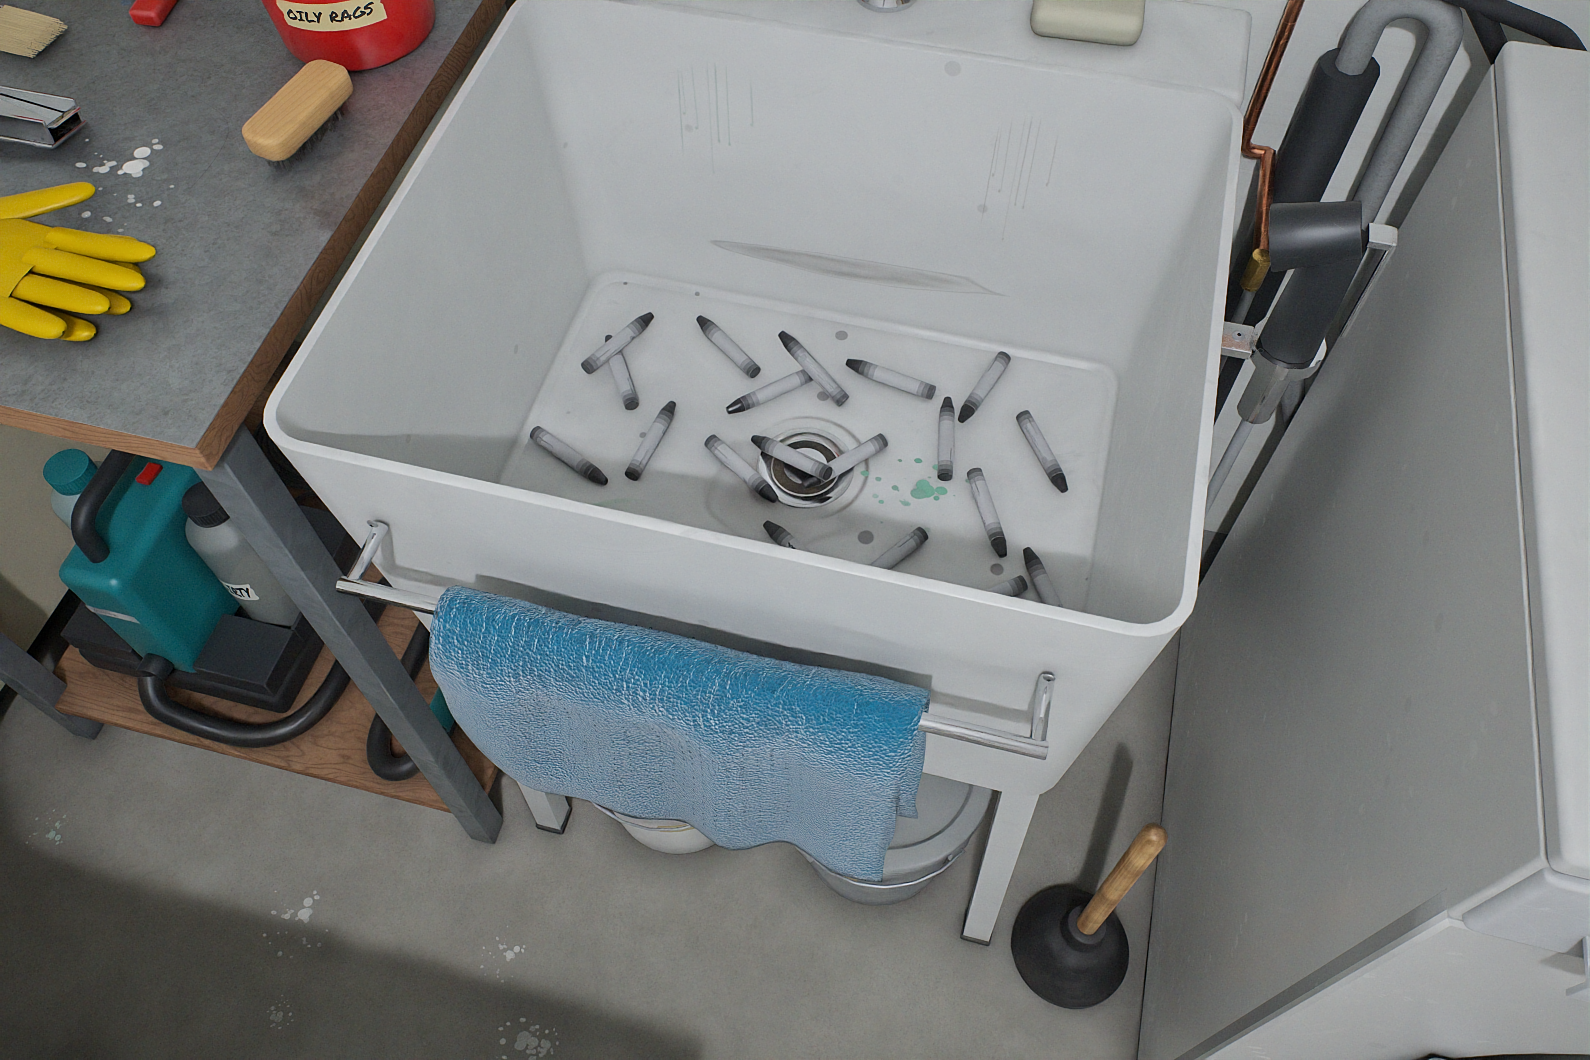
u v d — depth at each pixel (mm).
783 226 1156
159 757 1568
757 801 868
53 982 1421
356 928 1451
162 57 973
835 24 990
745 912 1457
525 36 1024
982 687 814
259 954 1436
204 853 1500
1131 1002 1400
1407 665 812
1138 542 881
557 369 1197
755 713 758
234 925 1454
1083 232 1073
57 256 820
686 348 1211
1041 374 1190
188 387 794
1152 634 693
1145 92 952
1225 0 1003
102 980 1422
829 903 1462
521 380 1134
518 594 885
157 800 1537
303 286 847
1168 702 1597
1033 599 1057
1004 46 973
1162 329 1007
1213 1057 1069
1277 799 1037
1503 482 725
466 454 1054
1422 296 944
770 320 1230
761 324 1228
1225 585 1420
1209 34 979
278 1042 1384
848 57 994
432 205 927
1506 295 783
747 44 1009
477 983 1416
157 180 898
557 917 1455
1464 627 735
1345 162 1099
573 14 1029
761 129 1073
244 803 1534
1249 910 1049
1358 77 980
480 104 971
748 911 1457
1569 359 727
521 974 1421
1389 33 991
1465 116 936
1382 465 952
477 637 779
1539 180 808
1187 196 1006
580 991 1410
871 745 749
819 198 1118
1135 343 1132
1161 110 961
